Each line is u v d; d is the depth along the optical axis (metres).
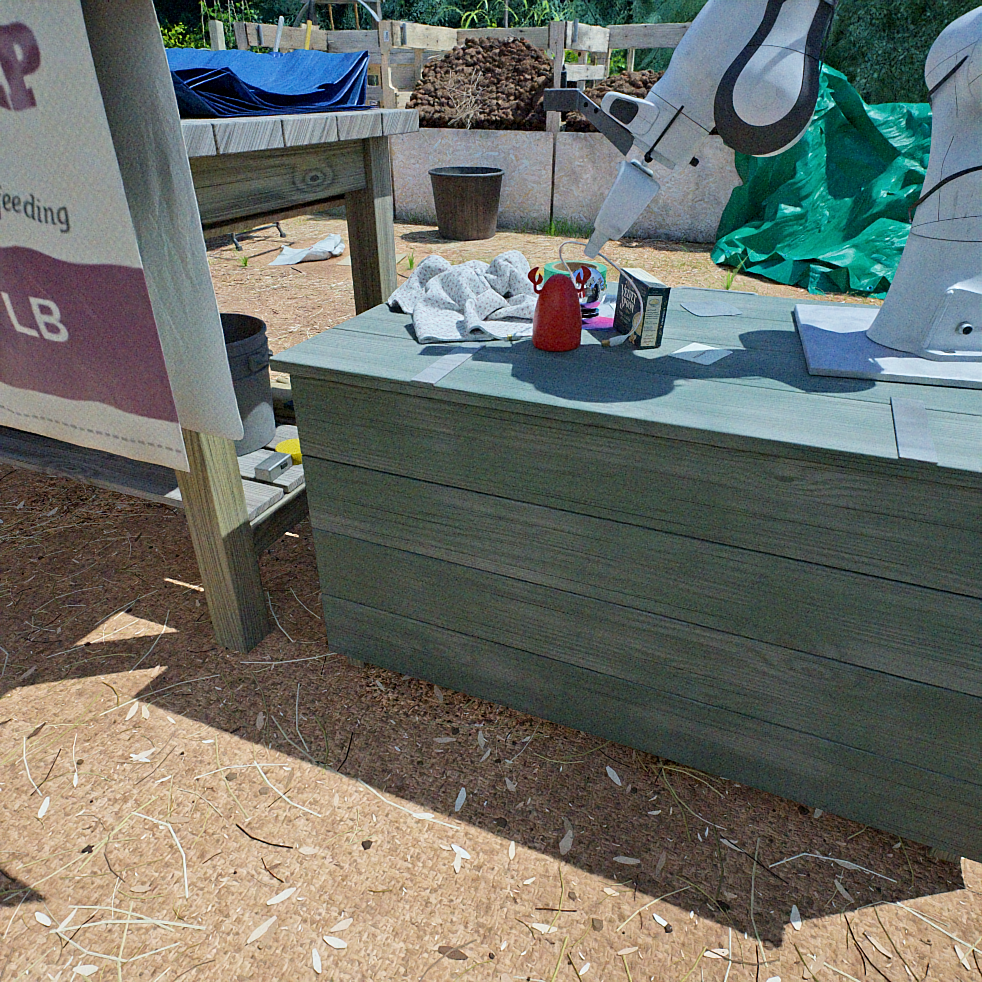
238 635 1.304
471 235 4.701
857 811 0.979
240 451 1.461
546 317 1.000
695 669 0.974
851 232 3.968
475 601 1.076
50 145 0.539
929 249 0.936
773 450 0.779
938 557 0.778
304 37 5.806
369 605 1.174
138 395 0.631
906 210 3.730
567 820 1.027
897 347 0.986
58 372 0.655
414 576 1.102
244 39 5.285
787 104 0.734
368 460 1.029
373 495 1.057
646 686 1.025
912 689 0.863
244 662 1.303
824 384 0.911
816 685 0.911
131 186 0.606
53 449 1.490
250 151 1.020
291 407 1.610
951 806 0.917
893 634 0.839
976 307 0.933
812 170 4.116
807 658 0.898
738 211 4.371
